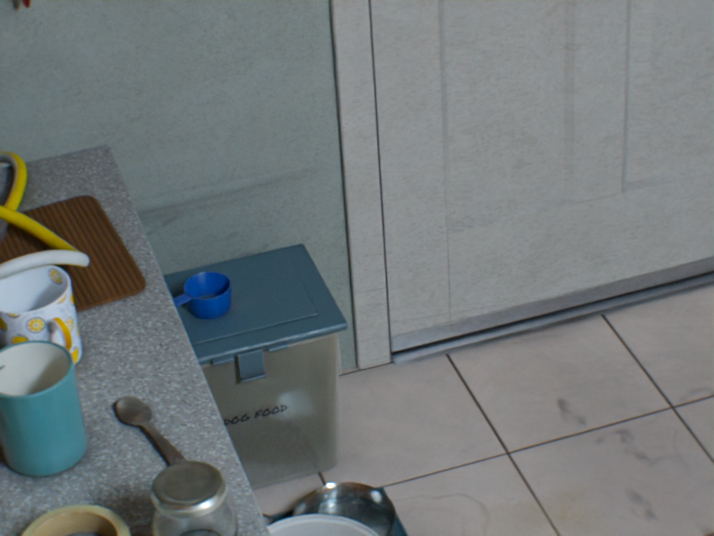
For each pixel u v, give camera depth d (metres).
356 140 2.756
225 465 1.467
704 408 2.882
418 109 2.785
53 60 2.521
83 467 1.474
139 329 1.639
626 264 3.119
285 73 2.665
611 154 2.967
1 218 1.770
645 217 3.072
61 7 2.478
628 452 2.801
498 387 2.964
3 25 2.463
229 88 2.647
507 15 2.746
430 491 2.751
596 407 2.903
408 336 3.038
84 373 1.586
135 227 1.791
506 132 2.873
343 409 2.938
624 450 2.805
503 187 2.934
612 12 2.804
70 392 1.437
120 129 2.623
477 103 2.821
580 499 2.713
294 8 2.607
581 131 2.918
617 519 2.669
